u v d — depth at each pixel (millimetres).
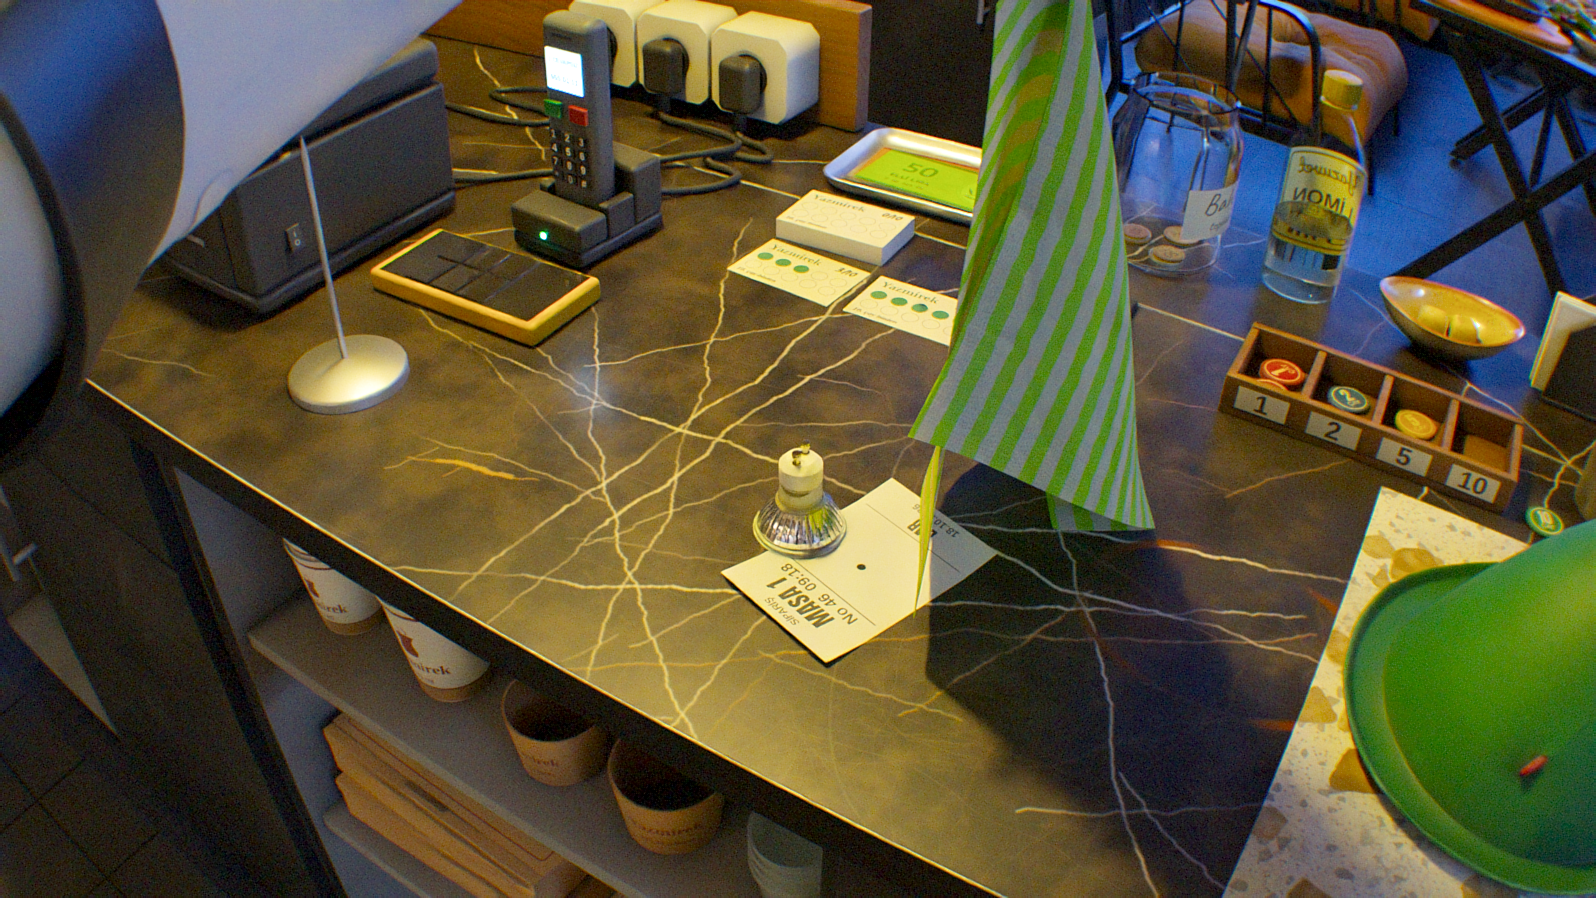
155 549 921
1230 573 637
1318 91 2515
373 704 923
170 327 826
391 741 909
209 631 967
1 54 88
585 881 1034
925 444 724
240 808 1208
